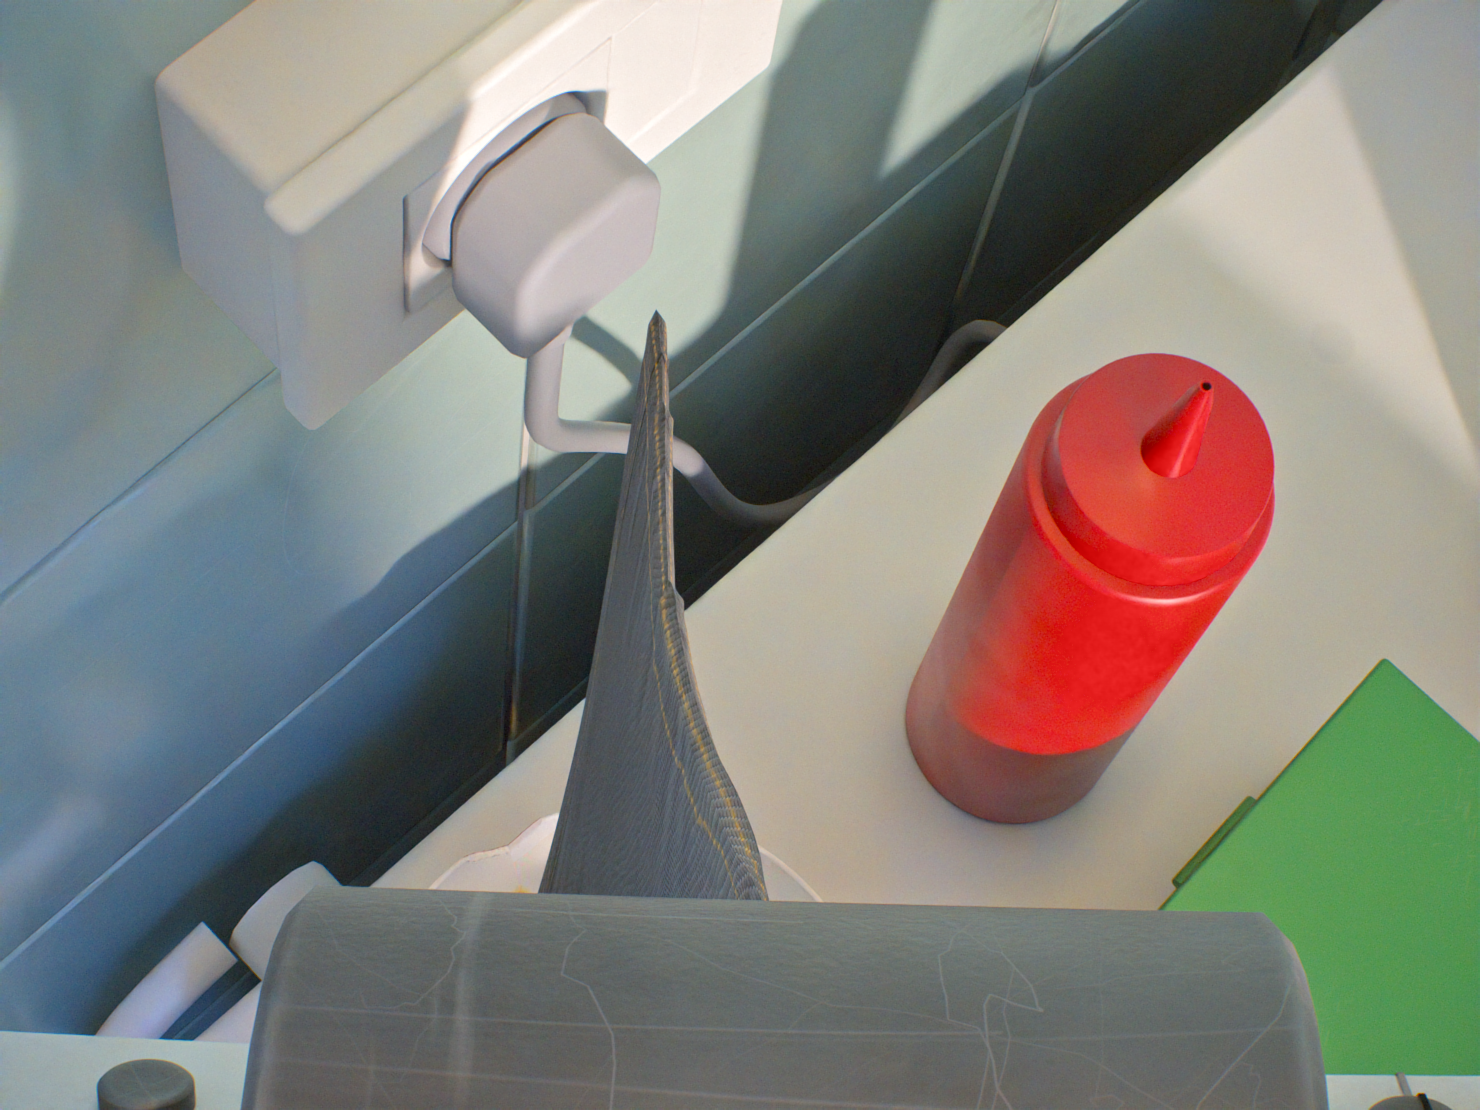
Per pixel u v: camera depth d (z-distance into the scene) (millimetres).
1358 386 822
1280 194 841
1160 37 956
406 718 896
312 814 898
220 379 598
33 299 509
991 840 769
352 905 163
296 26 486
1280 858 689
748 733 774
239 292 527
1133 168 1069
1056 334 820
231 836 850
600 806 377
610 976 156
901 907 167
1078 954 159
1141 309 825
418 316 537
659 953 158
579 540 891
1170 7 937
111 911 816
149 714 718
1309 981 679
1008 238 1007
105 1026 814
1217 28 1004
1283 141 848
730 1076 151
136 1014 808
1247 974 157
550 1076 151
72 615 633
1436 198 845
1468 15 869
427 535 777
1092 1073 151
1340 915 685
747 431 941
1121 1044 152
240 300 530
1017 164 942
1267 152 846
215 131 479
